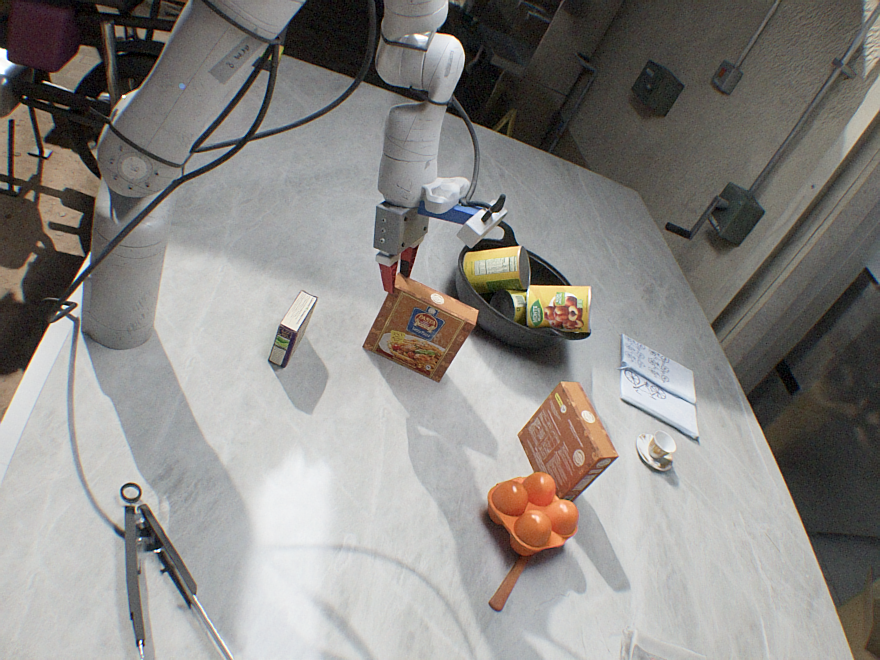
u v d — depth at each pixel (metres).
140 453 0.689
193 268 0.940
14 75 1.901
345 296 1.040
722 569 0.932
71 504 0.607
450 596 0.723
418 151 0.767
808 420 1.869
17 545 0.547
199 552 0.637
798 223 1.637
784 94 1.797
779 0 1.847
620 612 0.798
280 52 1.534
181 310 0.871
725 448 1.177
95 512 0.614
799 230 1.641
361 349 0.967
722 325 1.862
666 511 0.980
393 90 4.265
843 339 1.658
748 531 1.025
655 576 0.869
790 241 1.666
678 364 1.289
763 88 1.897
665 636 0.794
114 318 0.740
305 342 0.929
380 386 0.928
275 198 1.159
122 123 0.565
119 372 0.753
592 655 0.733
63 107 2.197
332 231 1.156
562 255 1.459
